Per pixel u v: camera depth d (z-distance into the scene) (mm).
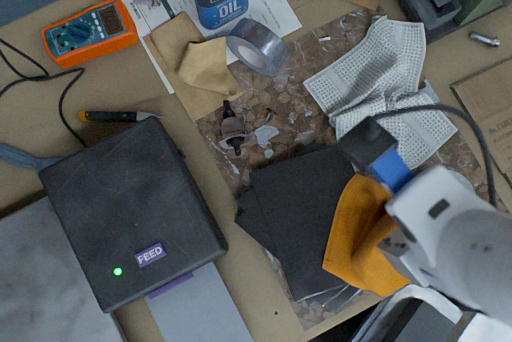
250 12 873
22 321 719
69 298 725
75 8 876
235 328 733
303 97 847
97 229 647
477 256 351
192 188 659
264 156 830
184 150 833
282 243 761
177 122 841
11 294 726
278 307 791
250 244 807
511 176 817
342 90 847
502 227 350
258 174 779
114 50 853
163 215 650
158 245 641
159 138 667
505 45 864
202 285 743
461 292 388
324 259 751
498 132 830
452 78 854
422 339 1402
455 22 839
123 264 639
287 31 868
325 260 750
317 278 752
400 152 808
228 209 817
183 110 845
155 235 646
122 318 788
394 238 516
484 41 854
